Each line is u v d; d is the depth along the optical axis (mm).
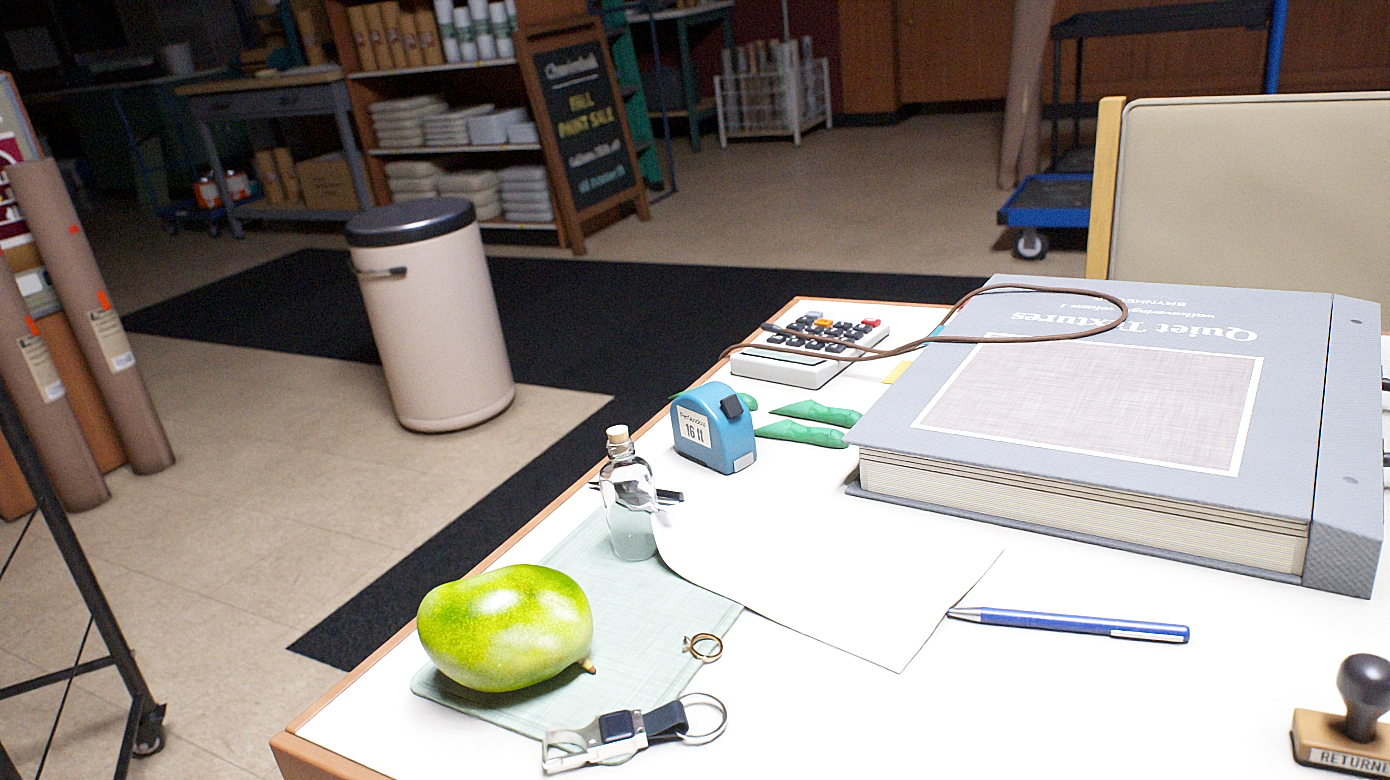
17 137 2502
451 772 529
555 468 2456
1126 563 619
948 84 6012
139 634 2026
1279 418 664
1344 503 569
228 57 9157
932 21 5901
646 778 507
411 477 2531
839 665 567
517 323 3562
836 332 998
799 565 659
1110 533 637
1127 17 3815
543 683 582
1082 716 506
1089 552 634
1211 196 1245
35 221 2445
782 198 4835
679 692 560
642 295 3671
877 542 675
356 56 4754
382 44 4608
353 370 3347
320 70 4858
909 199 4484
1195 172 1248
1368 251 1164
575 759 514
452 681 594
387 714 580
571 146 4281
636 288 3762
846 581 638
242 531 2382
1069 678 533
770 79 6499
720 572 660
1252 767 463
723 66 6086
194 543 2358
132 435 2707
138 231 6383
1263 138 1191
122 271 5315
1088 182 3619
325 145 5979
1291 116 1170
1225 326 814
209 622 2033
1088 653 549
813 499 737
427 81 5112
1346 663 441
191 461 2815
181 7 9193
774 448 825
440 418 2698
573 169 4292
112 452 2808
